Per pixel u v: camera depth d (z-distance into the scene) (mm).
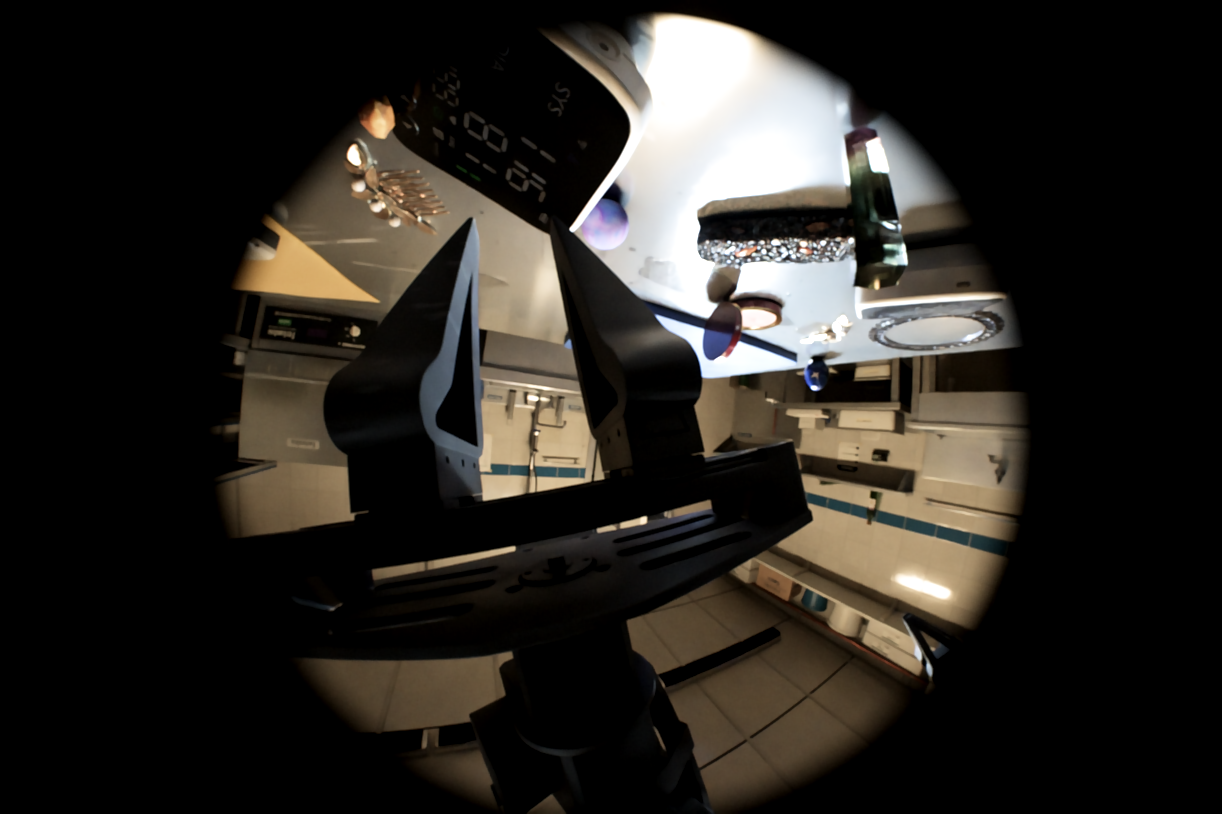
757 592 2608
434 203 188
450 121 100
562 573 65
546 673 55
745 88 94
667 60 88
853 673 1512
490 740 57
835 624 1683
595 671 58
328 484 1614
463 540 52
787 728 1167
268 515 1423
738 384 3053
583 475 2455
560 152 107
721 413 3131
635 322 71
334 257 262
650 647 1827
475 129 103
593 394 98
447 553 51
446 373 61
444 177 163
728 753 1052
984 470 1213
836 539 2019
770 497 74
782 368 591
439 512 52
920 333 292
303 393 1046
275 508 1447
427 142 114
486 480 2107
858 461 1952
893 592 1569
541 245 251
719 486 68
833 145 111
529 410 2228
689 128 121
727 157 136
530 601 53
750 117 108
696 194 169
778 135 115
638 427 65
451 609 53
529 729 52
